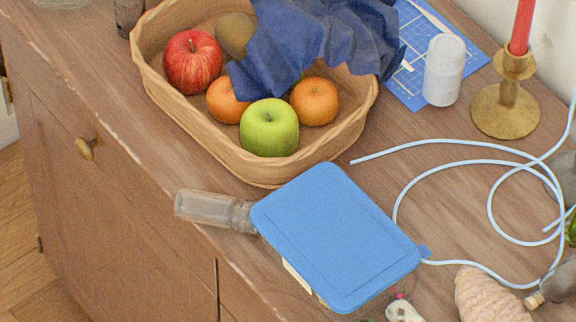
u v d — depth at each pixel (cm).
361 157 201.8
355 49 201.6
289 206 189.3
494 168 201.3
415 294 191.1
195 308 221.4
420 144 203.1
